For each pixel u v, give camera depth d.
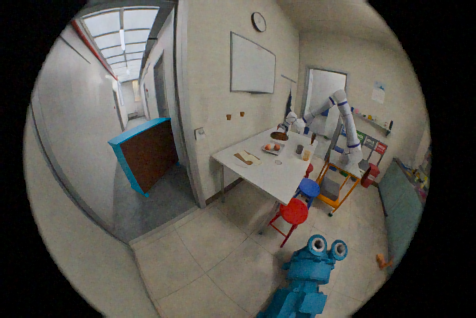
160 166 1.656
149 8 0.665
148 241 0.877
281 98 1.755
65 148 0.405
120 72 3.414
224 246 0.950
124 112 5.517
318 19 0.756
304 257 0.531
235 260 0.817
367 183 1.230
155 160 1.538
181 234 1.033
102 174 1.165
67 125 0.448
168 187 1.643
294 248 0.843
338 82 2.487
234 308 0.391
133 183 1.325
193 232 1.072
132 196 1.386
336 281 0.342
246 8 0.603
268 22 0.855
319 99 3.343
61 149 0.342
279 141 1.371
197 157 1.025
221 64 0.798
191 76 0.691
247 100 1.190
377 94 0.805
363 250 0.444
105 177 1.240
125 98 6.070
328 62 1.367
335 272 0.436
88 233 0.291
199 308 0.374
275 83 1.457
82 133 0.777
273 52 1.157
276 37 1.067
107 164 1.488
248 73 1.020
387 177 0.850
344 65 1.134
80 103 0.709
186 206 1.375
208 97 0.862
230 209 1.363
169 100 1.608
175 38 0.483
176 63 0.573
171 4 0.326
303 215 0.781
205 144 1.034
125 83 5.576
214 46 0.677
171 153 1.887
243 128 1.328
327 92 2.984
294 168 0.902
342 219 0.956
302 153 1.118
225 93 0.957
